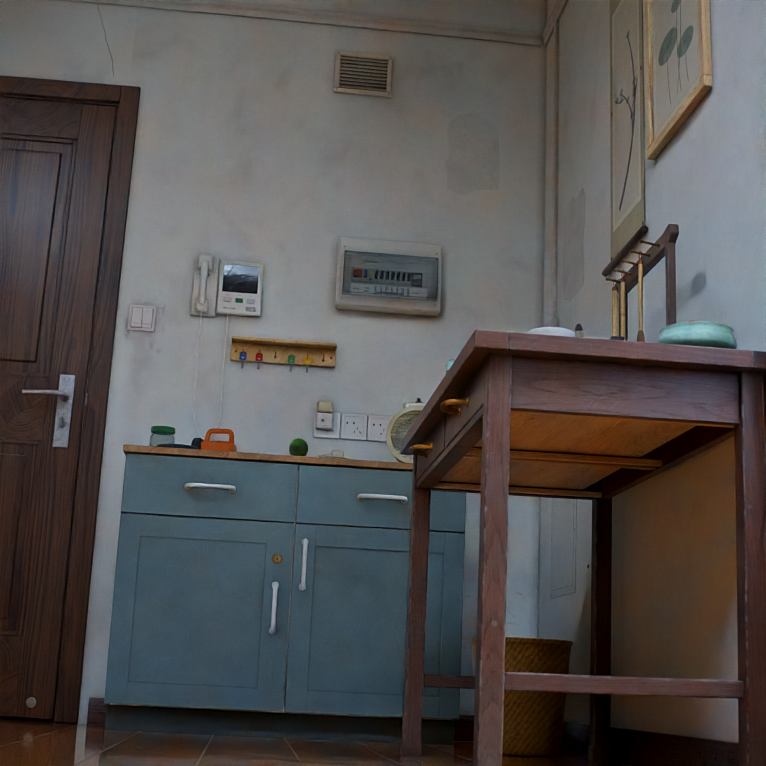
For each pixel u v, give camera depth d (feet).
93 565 12.568
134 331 13.190
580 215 12.387
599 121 11.892
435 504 11.983
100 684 12.303
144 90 13.849
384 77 14.239
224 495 11.756
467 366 7.407
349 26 14.331
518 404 7.064
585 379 7.148
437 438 8.973
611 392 7.149
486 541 6.824
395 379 13.416
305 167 13.864
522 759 9.656
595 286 11.630
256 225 13.634
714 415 7.193
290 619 11.559
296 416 13.188
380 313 13.570
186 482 11.740
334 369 13.360
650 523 9.504
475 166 14.117
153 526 11.606
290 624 11.548
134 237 13.433
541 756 10.180
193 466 11.784
